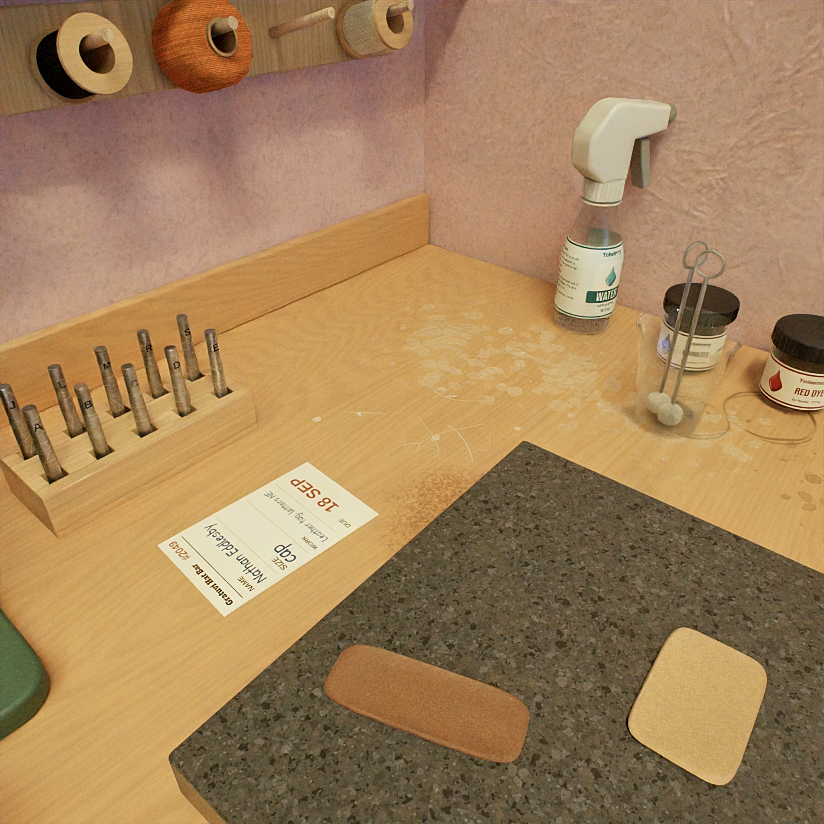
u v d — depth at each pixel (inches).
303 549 16.36
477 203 29.82
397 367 23.27
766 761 11.00
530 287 28.51
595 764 10.97
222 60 18.72
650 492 18.06
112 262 21.57
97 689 13.37
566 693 11.99
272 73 23.29
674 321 22.86
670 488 18.19
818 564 15.99
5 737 12.57
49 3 17.34
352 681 12.08
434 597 13.73
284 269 26.31
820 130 20.36
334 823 10.24
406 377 22.75
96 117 19.55
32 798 11.69
